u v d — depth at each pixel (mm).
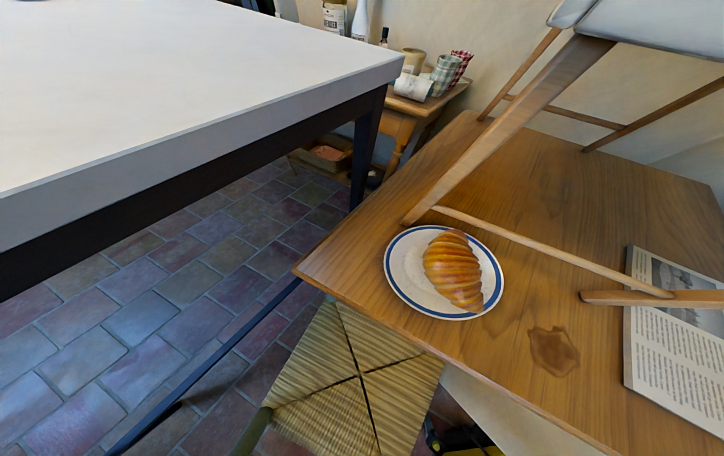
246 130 113
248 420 622
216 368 687
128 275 832
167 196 112
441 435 643
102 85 104
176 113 96
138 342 708
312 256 218
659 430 160
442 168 328
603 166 376
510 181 325
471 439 585
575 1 56
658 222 301
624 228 287
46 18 151
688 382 176
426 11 491
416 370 396
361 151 301
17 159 71
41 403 603
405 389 377
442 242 193
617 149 549
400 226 252
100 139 81
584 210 301
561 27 62
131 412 610
